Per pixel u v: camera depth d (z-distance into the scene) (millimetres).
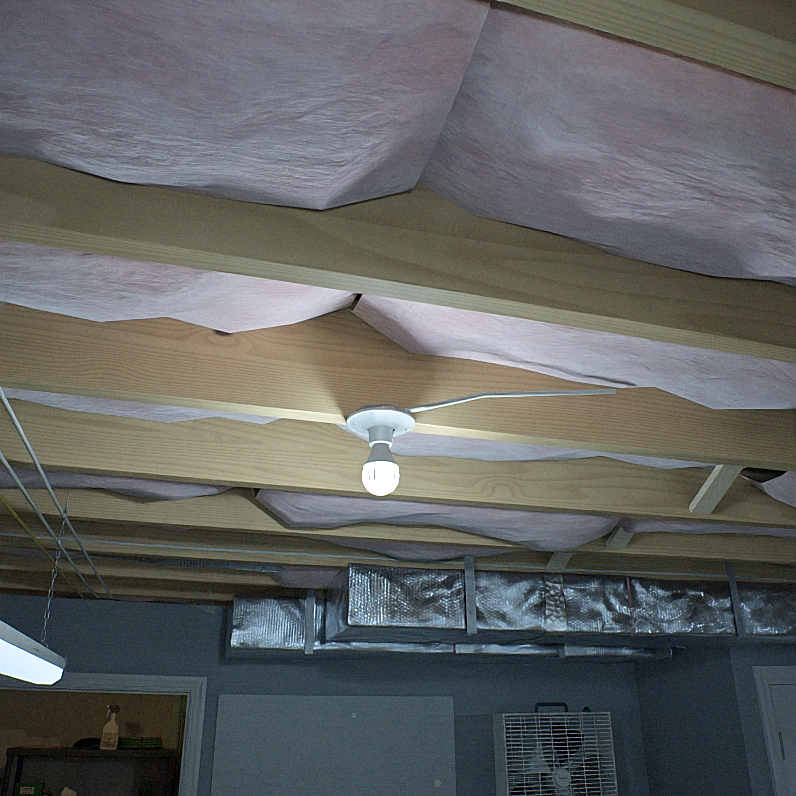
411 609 2212
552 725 2977
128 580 2863
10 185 743
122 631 2940
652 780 3271
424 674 3221
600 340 1130
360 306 1170
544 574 2382
